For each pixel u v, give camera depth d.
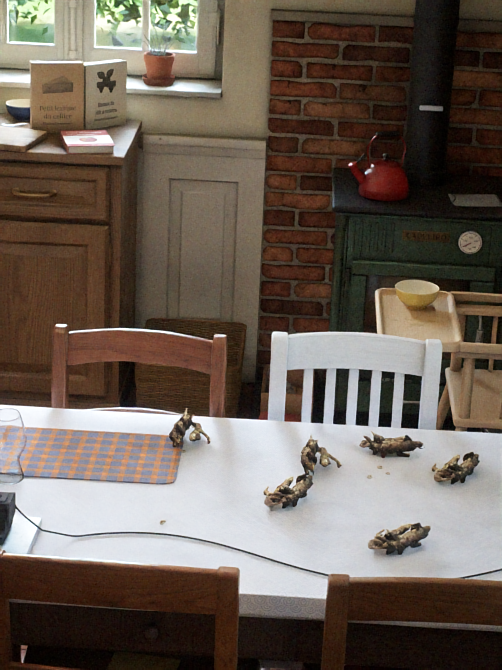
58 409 3.301
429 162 4.918
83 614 2.712
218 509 2.920
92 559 2.509
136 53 5.274
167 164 5.225
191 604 2.533
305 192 5.246
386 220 4.724
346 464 3.122
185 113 5.184
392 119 5.141
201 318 5.415
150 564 2.506
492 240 4.733
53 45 5.285
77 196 4.784
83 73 4.900
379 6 5.037
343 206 4.692
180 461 3.102
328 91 5.118
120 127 5.048
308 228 5.290
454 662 2.741
